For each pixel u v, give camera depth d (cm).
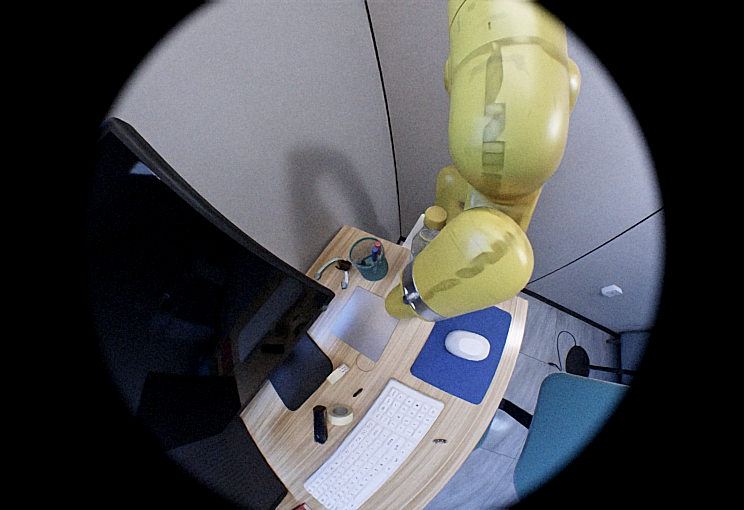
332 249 44.4
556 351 35.6
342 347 27.2
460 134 5.2
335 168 36.9
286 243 33.2
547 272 45.1
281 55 9.7
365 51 19.5
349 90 25.5
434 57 17.5
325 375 22.9
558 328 42.7
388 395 18.0
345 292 35.1
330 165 34.9
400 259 36.8
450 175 21.9
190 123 6.6
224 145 12.8
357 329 27.9
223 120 10.4
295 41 8.9
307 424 16.2
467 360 19.1
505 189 5.2
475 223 6.6
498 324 20.7
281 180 25.5
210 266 7.1
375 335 26.4
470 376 17.0
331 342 28.3
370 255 38.7
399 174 68.9
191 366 5.3
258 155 18.8
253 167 19.1
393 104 38.0
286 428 15.1
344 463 9.1
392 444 11.5
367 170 49.4
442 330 24.3
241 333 10.7
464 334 20.4
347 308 31.2
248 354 11.8
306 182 31.2
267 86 12.3
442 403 15.1
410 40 15.2
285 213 29.8
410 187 72.3
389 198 74.9
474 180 6.4
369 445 11.8
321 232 43.0
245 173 18.3
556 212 27.0
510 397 35.3
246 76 8.6
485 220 6.2
